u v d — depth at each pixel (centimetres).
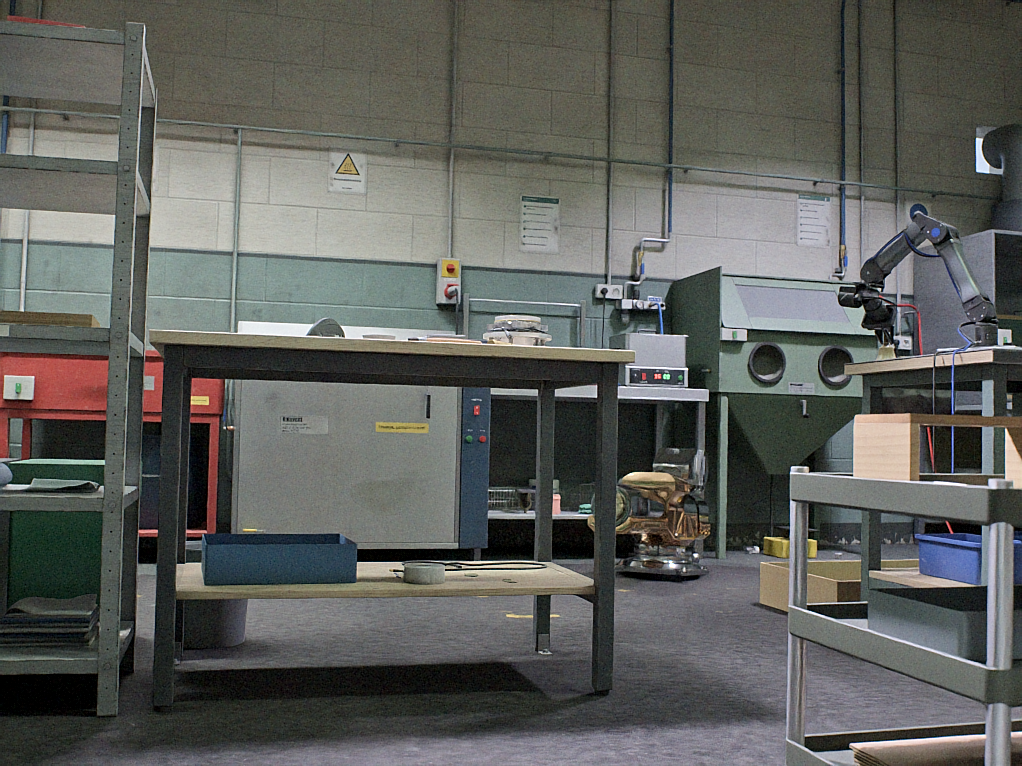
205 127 535.3
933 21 648.5
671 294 595.5
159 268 526.7
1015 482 155.1
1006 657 109.1
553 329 577.1
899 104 639.2
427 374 237.3
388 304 555.0
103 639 214.3
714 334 540.2
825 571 395.9
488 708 230.2
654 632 325.4
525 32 580.7
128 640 241.4
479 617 346.0
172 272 528.2
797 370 544.8
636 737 209.8
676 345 538.1
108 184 227.8
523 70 579.4
